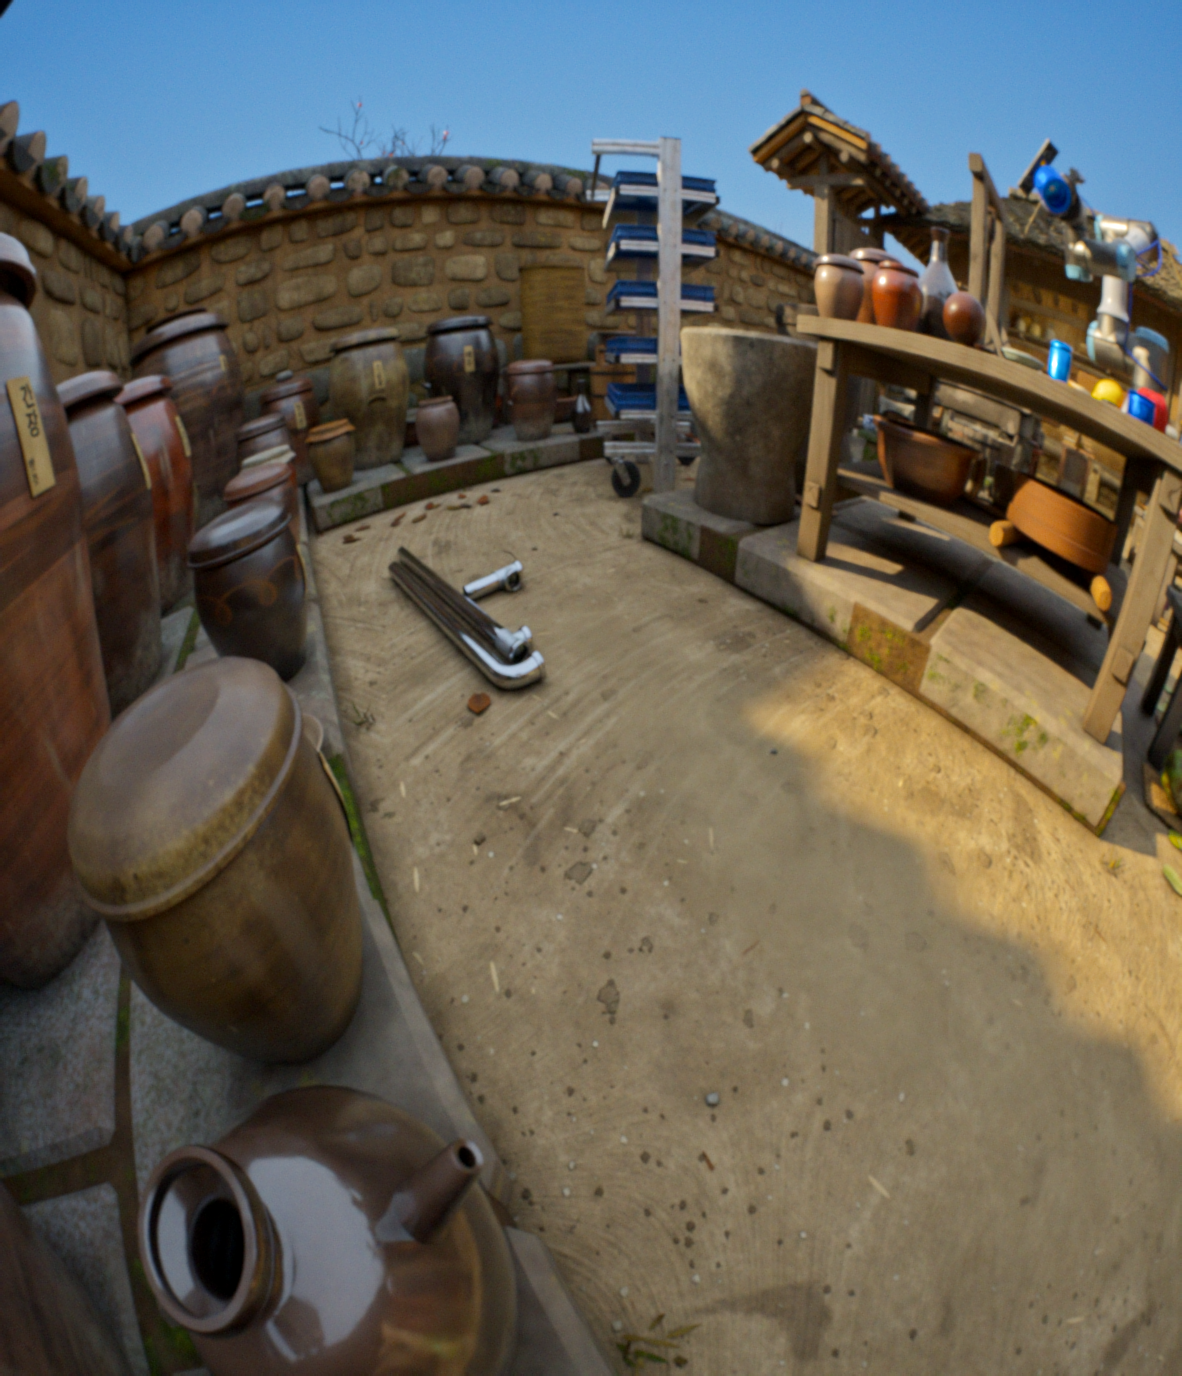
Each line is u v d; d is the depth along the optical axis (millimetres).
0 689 191
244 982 212
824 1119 374
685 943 541
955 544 1314
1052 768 634
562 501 1888
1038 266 3212
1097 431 549
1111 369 529
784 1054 432
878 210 4396
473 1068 431
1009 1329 148
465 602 1112
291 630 700
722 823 677
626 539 1540
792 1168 345
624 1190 346
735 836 658
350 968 318
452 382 2132
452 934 548
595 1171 360
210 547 555
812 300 4216
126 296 1230
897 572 1076
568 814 696
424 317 2391
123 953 176
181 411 1342
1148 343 389
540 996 495
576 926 562
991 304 2207
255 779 222
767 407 1111
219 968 199
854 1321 222
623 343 1632
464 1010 478
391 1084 311
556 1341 185
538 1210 331
